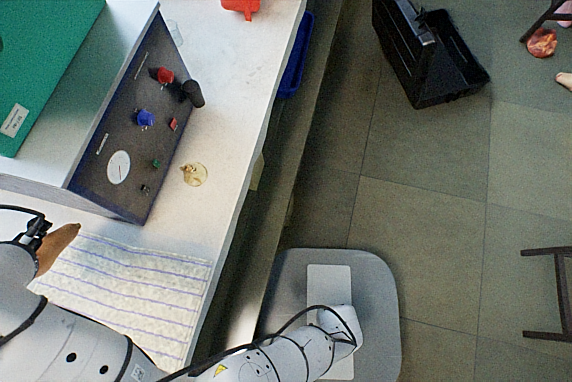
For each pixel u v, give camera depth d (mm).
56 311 303
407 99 1685
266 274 962
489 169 1547
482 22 1857
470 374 1257
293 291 1088
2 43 416
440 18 1777
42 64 464
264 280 956
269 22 897
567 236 1433
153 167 674
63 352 286
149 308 646
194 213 716
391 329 1045
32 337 274
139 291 658
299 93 1176
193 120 796
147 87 591
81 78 500
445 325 1320
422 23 1188
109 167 538
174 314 642
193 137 780
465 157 1570
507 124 1628
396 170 1553
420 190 1517
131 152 588
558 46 1787
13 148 450
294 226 1467
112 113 515
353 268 1110
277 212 1026
